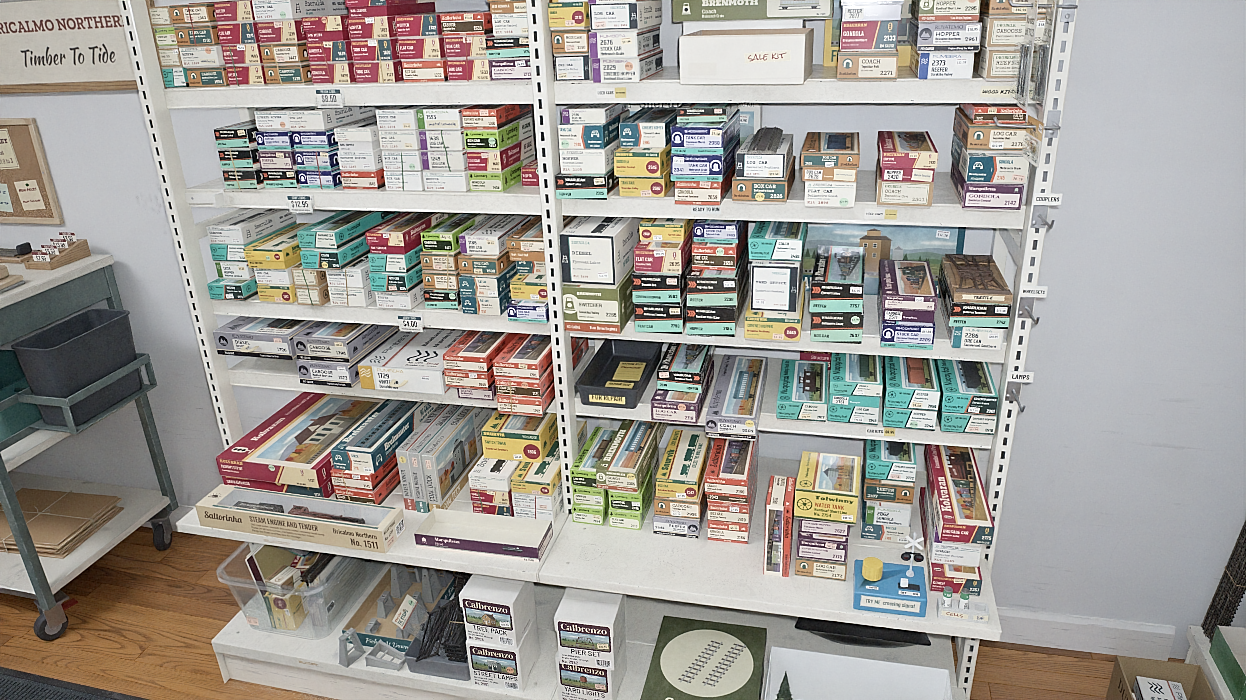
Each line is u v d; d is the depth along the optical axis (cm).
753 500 170.8
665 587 151.5
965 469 154.3
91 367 194.1
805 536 149.6
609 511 167.8
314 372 176.0
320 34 151.8
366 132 157.0
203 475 239.2
